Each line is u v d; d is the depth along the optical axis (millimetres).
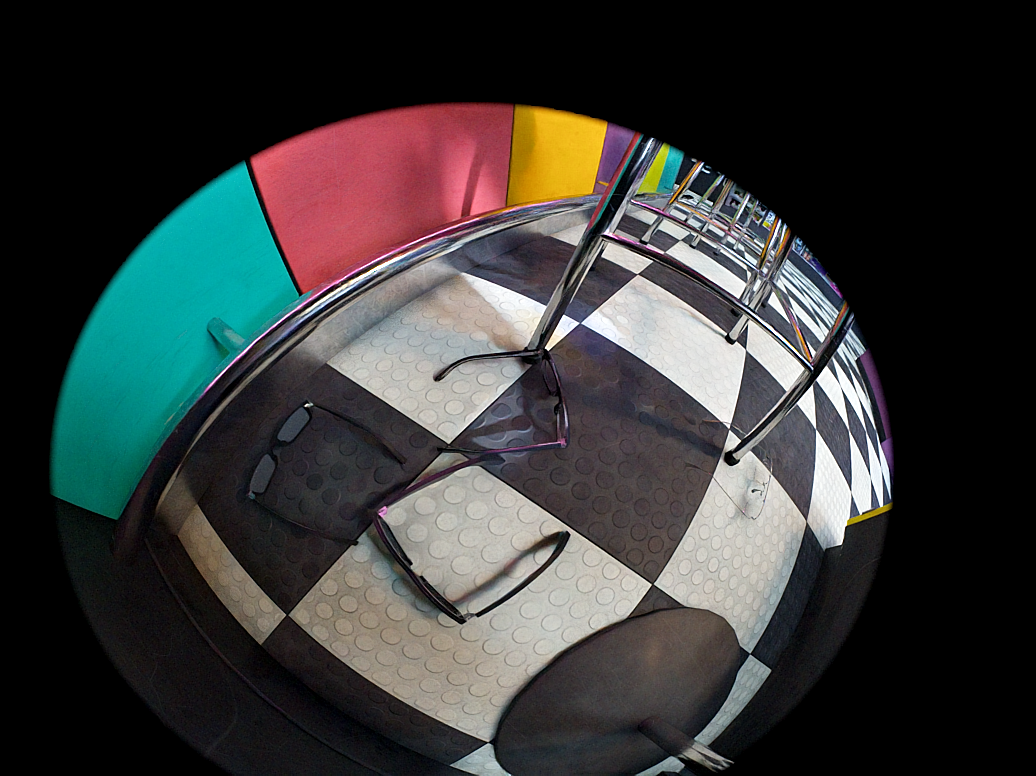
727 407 423
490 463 369
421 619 329
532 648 318
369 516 365
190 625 220
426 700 294
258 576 336
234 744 98
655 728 208
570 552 354
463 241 251
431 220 332
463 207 341
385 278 228
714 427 409
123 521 138
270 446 351
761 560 340
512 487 377
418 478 379
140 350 151
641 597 335
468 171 260
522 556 353
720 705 246
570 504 371
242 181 85
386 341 444
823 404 459
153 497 160
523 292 484
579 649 306
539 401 412
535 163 293
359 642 317
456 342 442
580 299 484
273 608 324
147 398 196
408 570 311
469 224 240
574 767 226
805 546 341
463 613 332
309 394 416
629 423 406
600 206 173
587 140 239
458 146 192
